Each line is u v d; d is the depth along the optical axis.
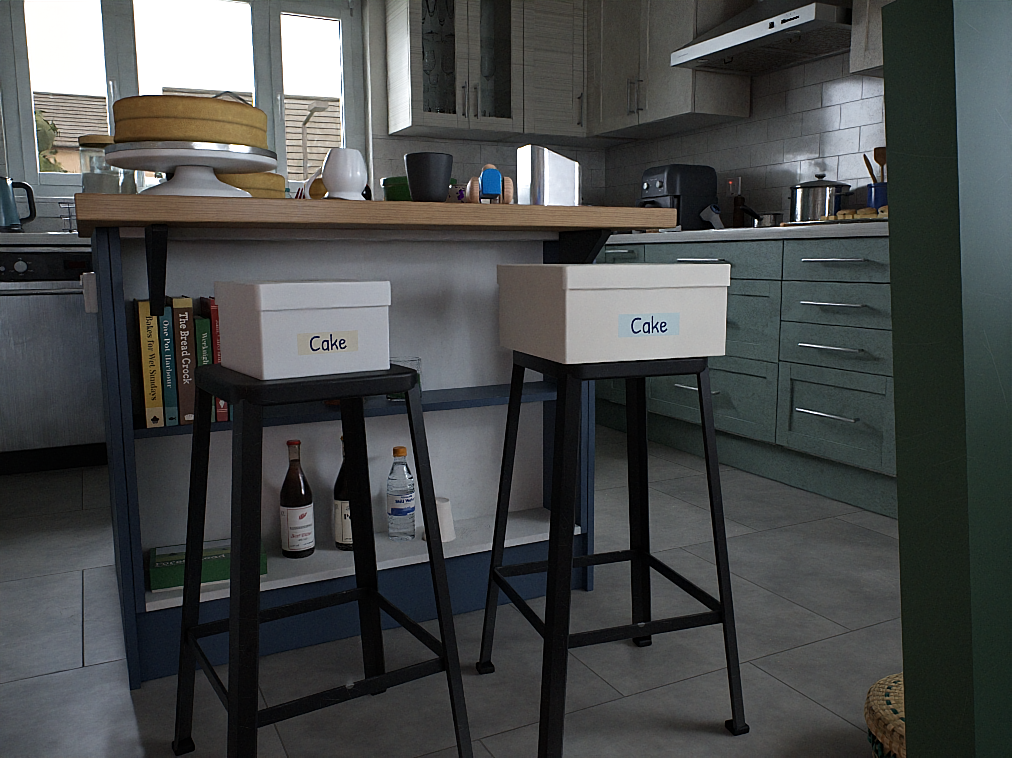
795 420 2.881
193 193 1.374
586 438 1.994
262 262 1.786
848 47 3.213
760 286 2.975
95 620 1.904
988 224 0.333
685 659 1.703
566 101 4.299
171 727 1.467
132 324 1.686
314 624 1.766
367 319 1.203
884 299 2.518
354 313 1.190
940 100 0.331
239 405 1.091
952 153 0.327
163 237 1.369
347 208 1.407
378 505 1.974
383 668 1.569
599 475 3.141
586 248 1.789
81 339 3.181
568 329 1.271
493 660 1.704
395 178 2.012
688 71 3.616
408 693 1.577
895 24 0.348
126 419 1.531
